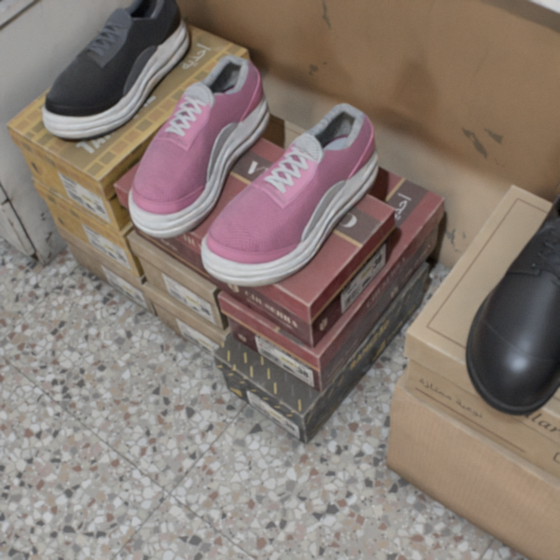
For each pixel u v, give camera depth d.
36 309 1.284
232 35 1.185
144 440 1.133
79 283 1.307
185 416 1.150
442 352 0.743
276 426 1.128
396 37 0.968
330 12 1.012
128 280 1.197
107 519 1.067
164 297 1.143
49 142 1.026
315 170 0.842
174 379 1.187
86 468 1.114
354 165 0.883
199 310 1.101
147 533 1.051
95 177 0.980
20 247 1.283
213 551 1.030
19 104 1.109
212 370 1.190
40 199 1.244
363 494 1.058
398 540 1.016
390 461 1.047
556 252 0.687
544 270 0.691
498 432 0.795
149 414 1.157
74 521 1.068
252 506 1.062
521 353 0.668
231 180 0.975
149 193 0.880
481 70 0.916
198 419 1.145
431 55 0.952
